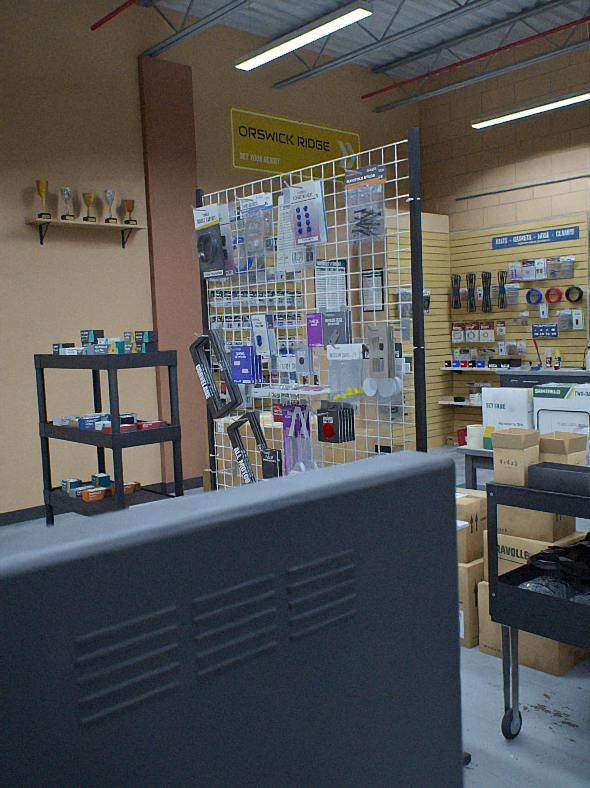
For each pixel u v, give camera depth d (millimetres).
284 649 401
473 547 3295
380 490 448
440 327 8604
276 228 7445
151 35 6467
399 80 8617
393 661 462
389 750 462
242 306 7196
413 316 2180
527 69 7795
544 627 2370
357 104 8174
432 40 7558
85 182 6108
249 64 5441
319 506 415
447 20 5914
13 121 5707
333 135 7940
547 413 3322
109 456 6334
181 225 6648
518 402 3394
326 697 424
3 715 302
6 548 318
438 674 493
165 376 6591
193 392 6793
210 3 6500
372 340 2158
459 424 8776
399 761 469
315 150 7767
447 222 8654
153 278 6498
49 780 316
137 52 6383
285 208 2603
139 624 340
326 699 424
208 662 368
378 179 2165
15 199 5736
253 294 7177
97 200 6183
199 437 6853
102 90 6181
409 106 8749
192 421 6796
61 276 5999
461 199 8500
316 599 414
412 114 8790
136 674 341
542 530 2997
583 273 7514
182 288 6677
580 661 3093
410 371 2298
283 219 2610
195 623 361
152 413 6597
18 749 306
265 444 2706
